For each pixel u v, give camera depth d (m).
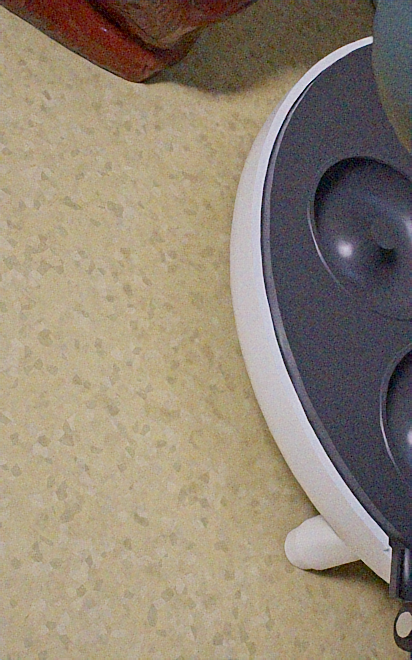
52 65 0.298
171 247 0.296
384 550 0.241
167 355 0.282
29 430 0.253
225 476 0.277
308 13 0.363
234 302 0.257
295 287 0.249
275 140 0.270
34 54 0.296
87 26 0.296
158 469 0.267
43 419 0.256
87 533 0.251
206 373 0.286
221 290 0.299
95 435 0.262
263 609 0.268
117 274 0.283
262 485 0.282
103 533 0.253
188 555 0.263
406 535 0.239
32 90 0.291
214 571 0.265
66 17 0.294
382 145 0.284
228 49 0.336
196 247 0.300
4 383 0.254
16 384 0.256
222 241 0.306
